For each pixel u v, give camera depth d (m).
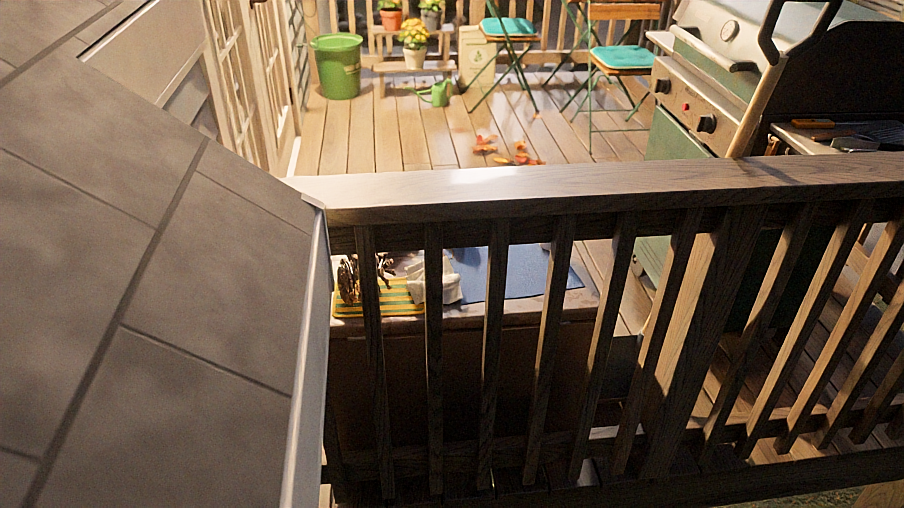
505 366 1.511
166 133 0.786
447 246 1.145
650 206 1.090
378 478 1.553
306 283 0.768
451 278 1.470
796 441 1.768
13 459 0.395
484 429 1.430
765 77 1.075
